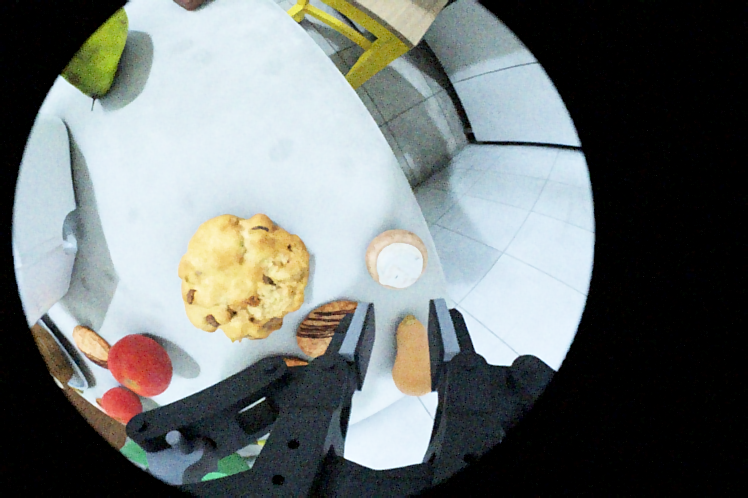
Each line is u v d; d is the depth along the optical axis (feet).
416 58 2.440
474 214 1.819
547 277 0.791
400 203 0.523
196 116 0.377
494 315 0.980
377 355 0.697
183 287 0.378
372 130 0.455
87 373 0.507
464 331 0.182
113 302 0.451
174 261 0.458
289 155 0.441
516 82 1.272
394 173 0.496
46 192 0.228
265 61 0.366
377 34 0.804
